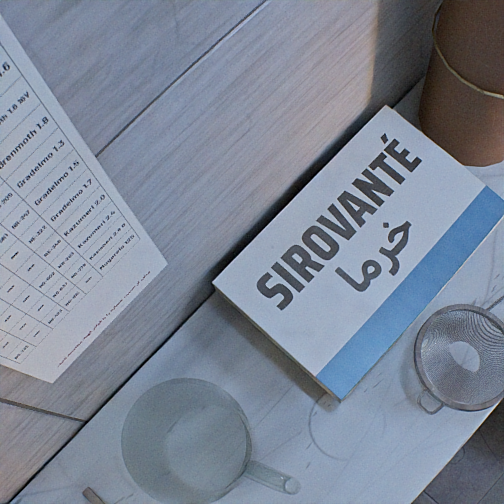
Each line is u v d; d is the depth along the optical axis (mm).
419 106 540
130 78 259
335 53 391
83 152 238
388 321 460
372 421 486
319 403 493
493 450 1600
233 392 500
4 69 178
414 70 531
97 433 500
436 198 479
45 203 241
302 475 480
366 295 466
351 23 378
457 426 479
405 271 468
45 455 487
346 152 494
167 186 348
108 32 229
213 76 306
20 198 227
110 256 312
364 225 479
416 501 1586
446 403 441
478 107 447
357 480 476
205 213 411
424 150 490
